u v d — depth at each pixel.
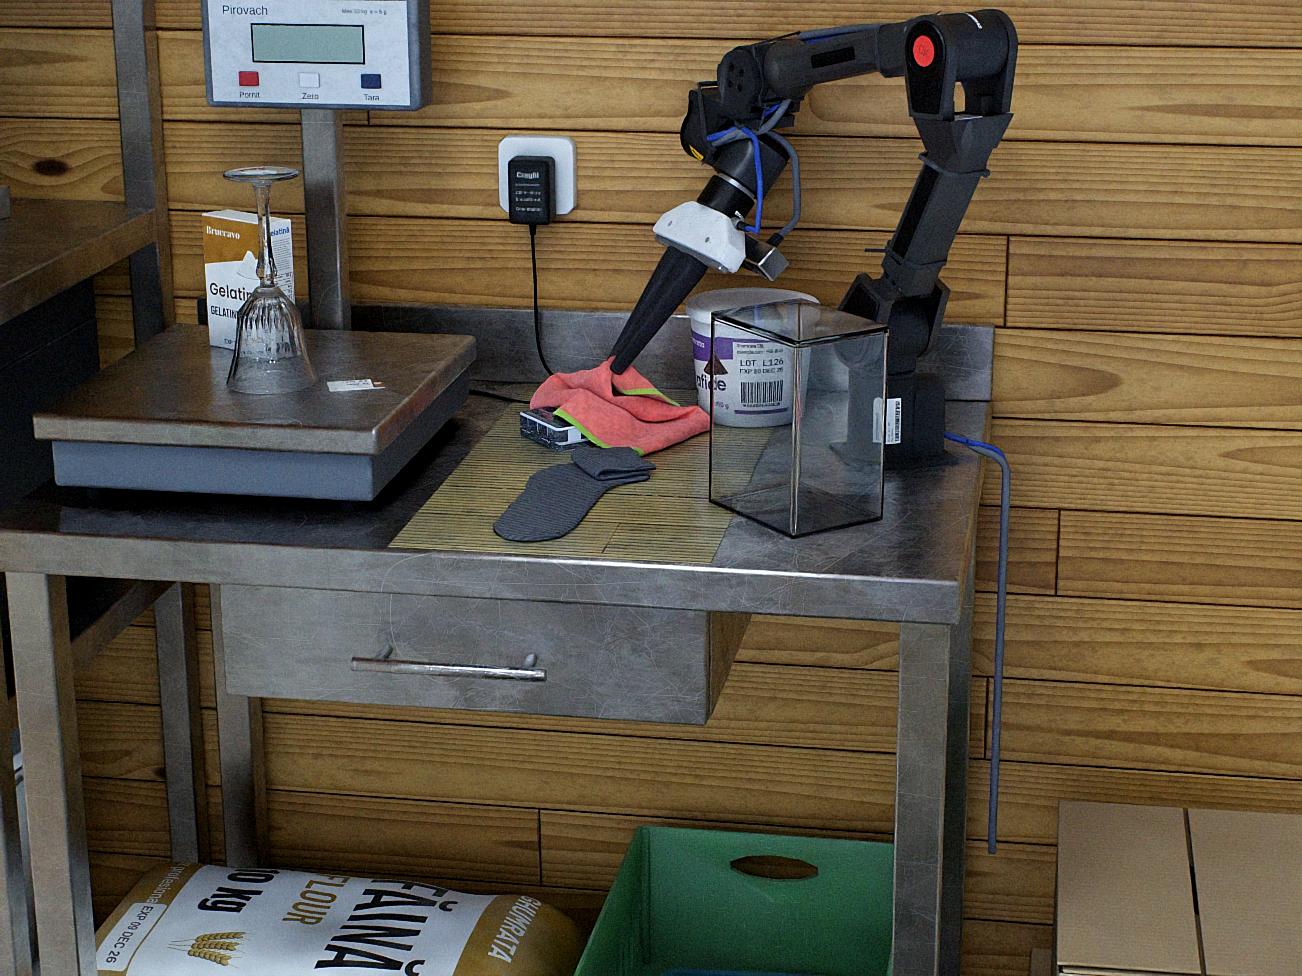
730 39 2.455
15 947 2.308
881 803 2.670
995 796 2.410
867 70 2.193
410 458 2.248
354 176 2.565
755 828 2.705
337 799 2.787
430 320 2.572
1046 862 2.656
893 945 2.106
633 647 2.058
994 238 2.465
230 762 2.721
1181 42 2.377
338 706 2.752
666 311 2.351
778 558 2.027
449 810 2.766
